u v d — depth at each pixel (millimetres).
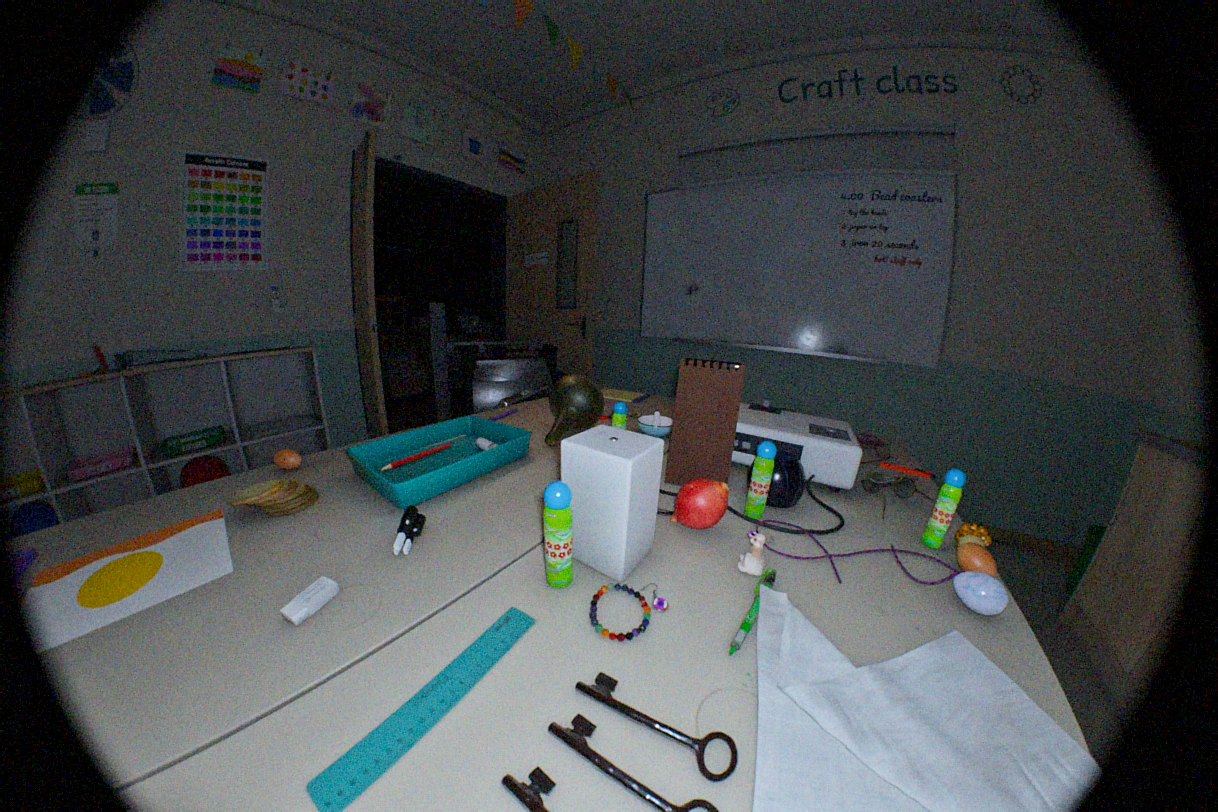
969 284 1244
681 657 248
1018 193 963
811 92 1444
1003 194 1015
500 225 2574
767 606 291
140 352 794
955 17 761
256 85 955
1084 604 594
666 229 2201
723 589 326
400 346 4311
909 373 1530
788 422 635
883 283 1511
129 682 111
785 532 425
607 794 147
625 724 193
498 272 2695
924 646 219
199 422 1165
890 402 1619
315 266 1537
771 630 267
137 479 916
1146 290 602
